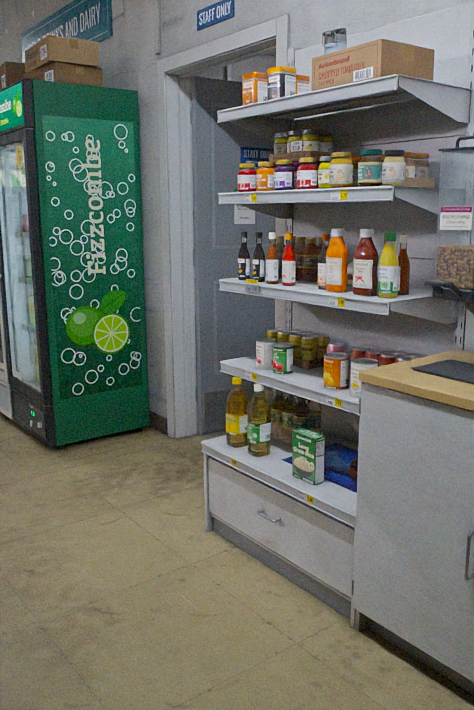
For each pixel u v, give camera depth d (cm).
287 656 195.8
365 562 197.5
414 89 184.1
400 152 188.9
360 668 190.2
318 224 261.1
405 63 192.6
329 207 255.0
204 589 231.5
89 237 355.3
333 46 222.6
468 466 163.4
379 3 229.2
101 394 376.1
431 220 218.5
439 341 222.6
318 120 253.1
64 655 196.4
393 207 230.3
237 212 378.9
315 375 240.2
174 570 244.1
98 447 372.9
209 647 200.1
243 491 249.4
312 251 240.9
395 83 178.5
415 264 226.2
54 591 230.3
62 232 345.6
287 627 209.7
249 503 247.3
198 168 359.0
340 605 216.2
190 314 377.7
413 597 183.9
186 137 356.3
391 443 182.8
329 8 247.8
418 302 201.3
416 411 174.3
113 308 371.4
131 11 362.0
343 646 200.1
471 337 212.4
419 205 193.9
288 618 214.4
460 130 205.1
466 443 163.0
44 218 338.5
